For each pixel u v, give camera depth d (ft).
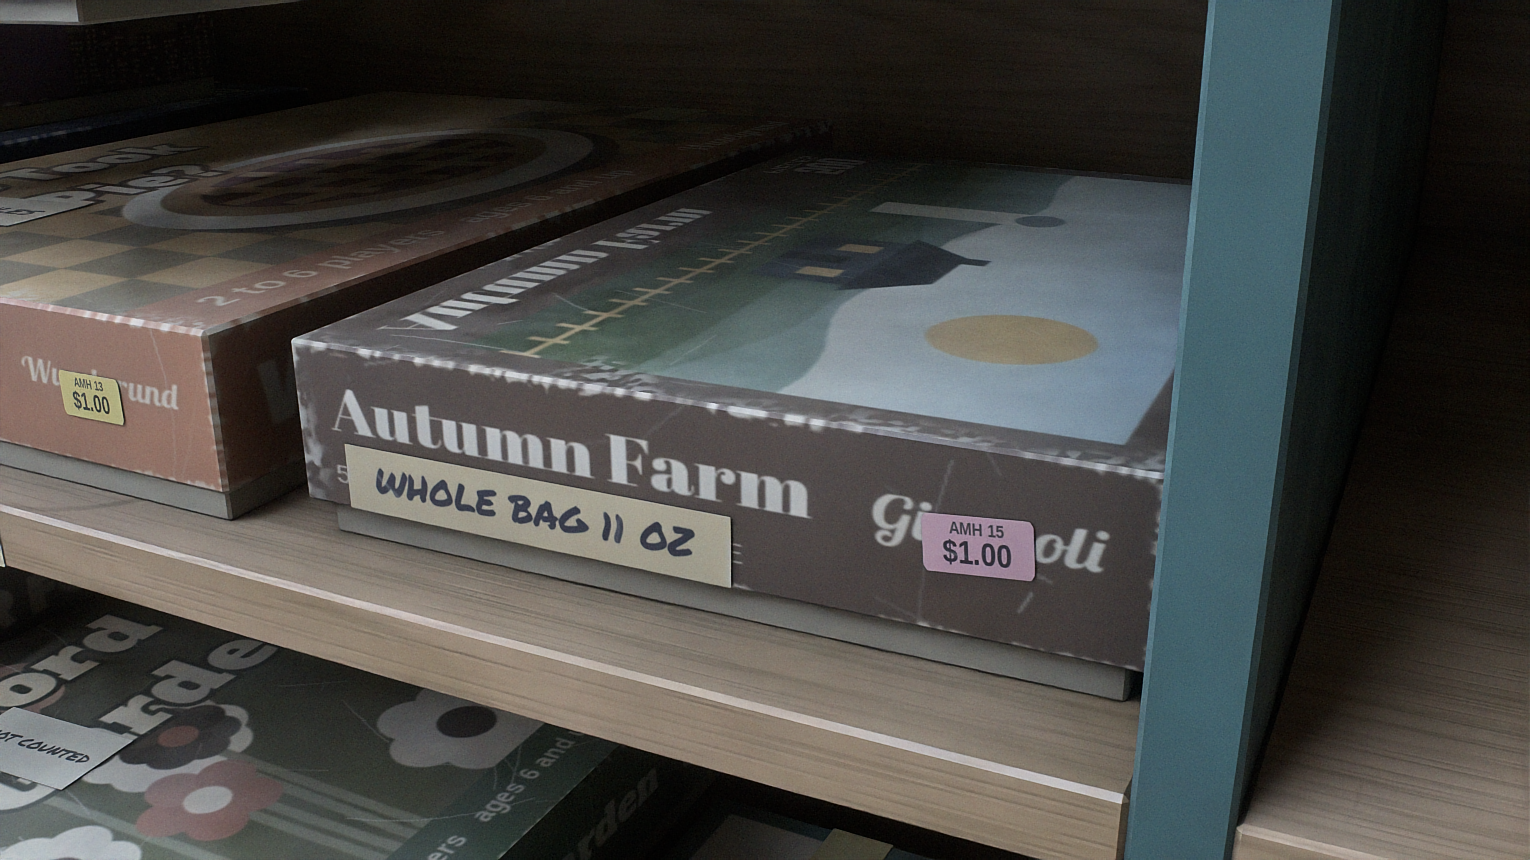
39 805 1.577
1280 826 0.787
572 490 1.022
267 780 1.629
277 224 1.469
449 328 1.119
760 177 1.706
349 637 1.056
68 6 1.042
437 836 1.534
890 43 2.516
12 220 1.492
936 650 0.955
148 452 1.182
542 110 2.229
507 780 1.633
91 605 2.030
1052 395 0.968
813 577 0.961
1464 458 1.302
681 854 1.744
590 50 2.783
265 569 1.092
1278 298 0.691
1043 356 1.050
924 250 1.359
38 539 1.192
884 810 0.891
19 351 1.217
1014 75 2.438
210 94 2.299
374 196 1.602
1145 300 1.194
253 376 1.163
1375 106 0.945
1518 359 1.582
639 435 0.985
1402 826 0.785
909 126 2.549
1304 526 0.910
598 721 0.973
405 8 2.941
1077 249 1.364
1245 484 0.726
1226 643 0.757
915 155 2.561
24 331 1.205
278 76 3.146
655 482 0.991
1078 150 2.430
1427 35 1.578
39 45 2.000
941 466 0.895
